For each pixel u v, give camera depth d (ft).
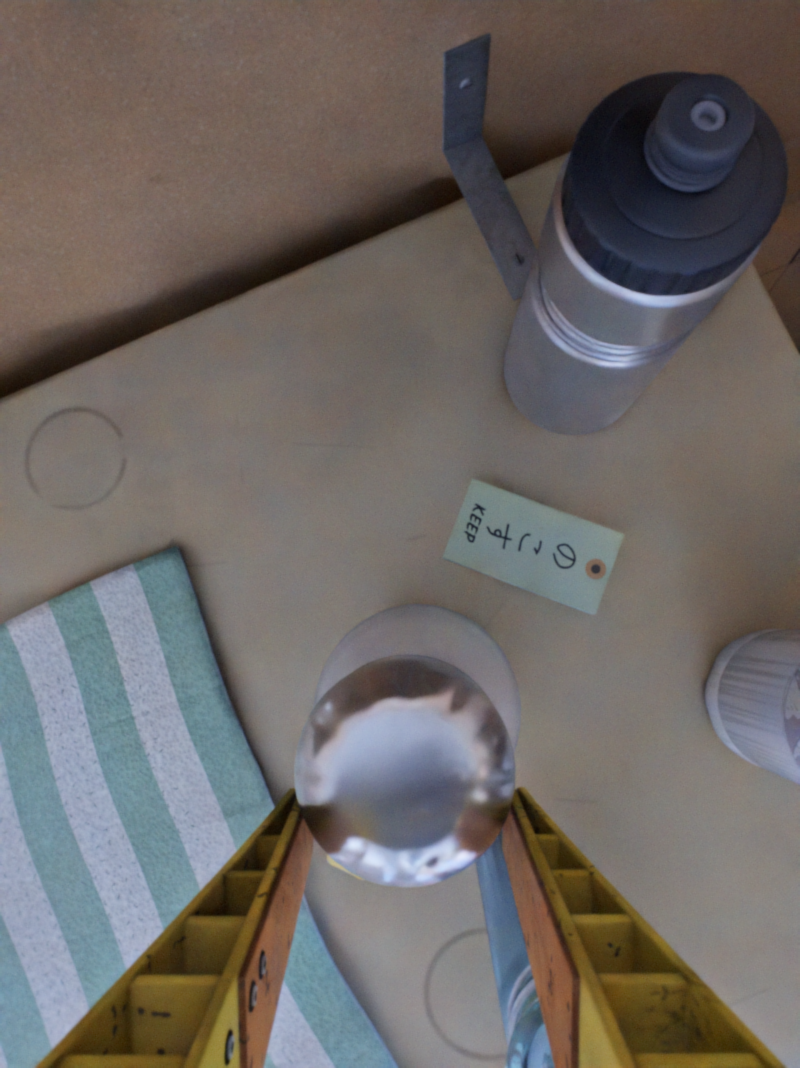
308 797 0.451
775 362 1.336
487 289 1.374
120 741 1.289
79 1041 0.271
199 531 1.350
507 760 0.454
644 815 1.266
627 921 0.351
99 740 1.291
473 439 1.346
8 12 0.829
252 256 1.486
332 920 1.271
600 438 1.336
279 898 0.395
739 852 1.253
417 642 0.641
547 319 0.982
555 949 0.345
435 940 1.260
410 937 1.262
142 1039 0.305
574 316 0.893
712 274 0.746
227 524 1.349
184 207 1.263
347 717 0.449
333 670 0.685
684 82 0.666
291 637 1.323
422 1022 1.247
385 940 1.263
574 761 1.280
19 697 1.303
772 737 1.008
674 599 1.301
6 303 1.309
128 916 1.259
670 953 0.322
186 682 1.289
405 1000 1.252
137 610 1.306
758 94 1.704
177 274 1.439
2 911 1.269
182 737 1.280
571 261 0.807
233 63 1.022
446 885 1.268
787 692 0.969
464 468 1.341
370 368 1.368
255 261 1.508
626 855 1.261
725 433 1.327
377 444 1.353
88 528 1.360
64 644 1.307
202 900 0.373
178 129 1.093
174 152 1.134
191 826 1.263
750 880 1.248
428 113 1.292
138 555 1.351
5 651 1.310
